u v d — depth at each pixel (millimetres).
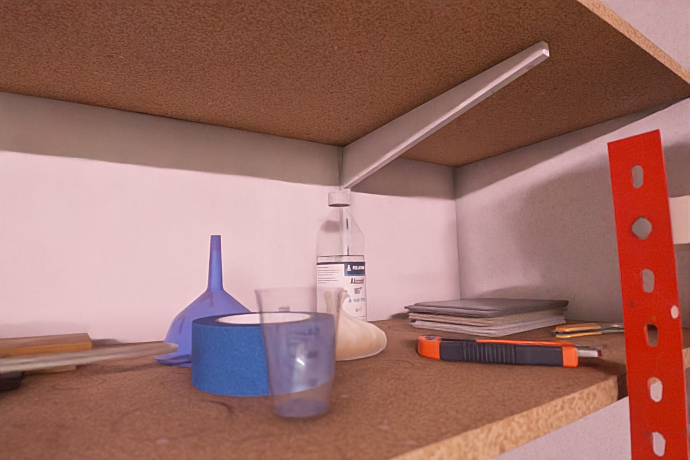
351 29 362
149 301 527
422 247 799
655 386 525
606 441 575
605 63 423
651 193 269
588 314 611
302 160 674
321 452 181
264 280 616
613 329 485
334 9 333
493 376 306
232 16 338
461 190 849
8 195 455
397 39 379
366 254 724
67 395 270
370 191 744
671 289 256
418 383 294
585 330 487
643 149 274
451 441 193
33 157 472
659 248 263
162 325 532
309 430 208
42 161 477
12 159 460
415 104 530
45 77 423
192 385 298
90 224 499
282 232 641
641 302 271
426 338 391
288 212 650
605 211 595
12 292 447
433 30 365
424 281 792
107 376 325
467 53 405
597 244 604
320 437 198
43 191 475
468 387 279
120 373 336
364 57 411
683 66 509
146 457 176
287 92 487
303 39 376
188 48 384
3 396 263
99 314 494
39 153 476
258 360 273
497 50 400
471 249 820
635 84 472
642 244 273
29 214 465
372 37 375
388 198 765
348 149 689
